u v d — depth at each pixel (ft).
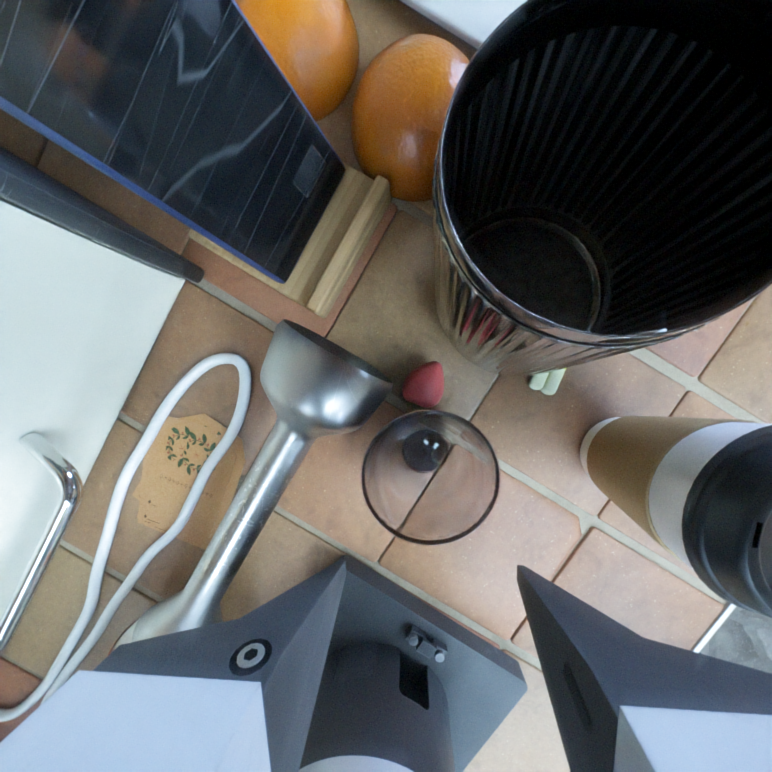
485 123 0.373
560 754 0.736
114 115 0.325
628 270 0.519
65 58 0.285
